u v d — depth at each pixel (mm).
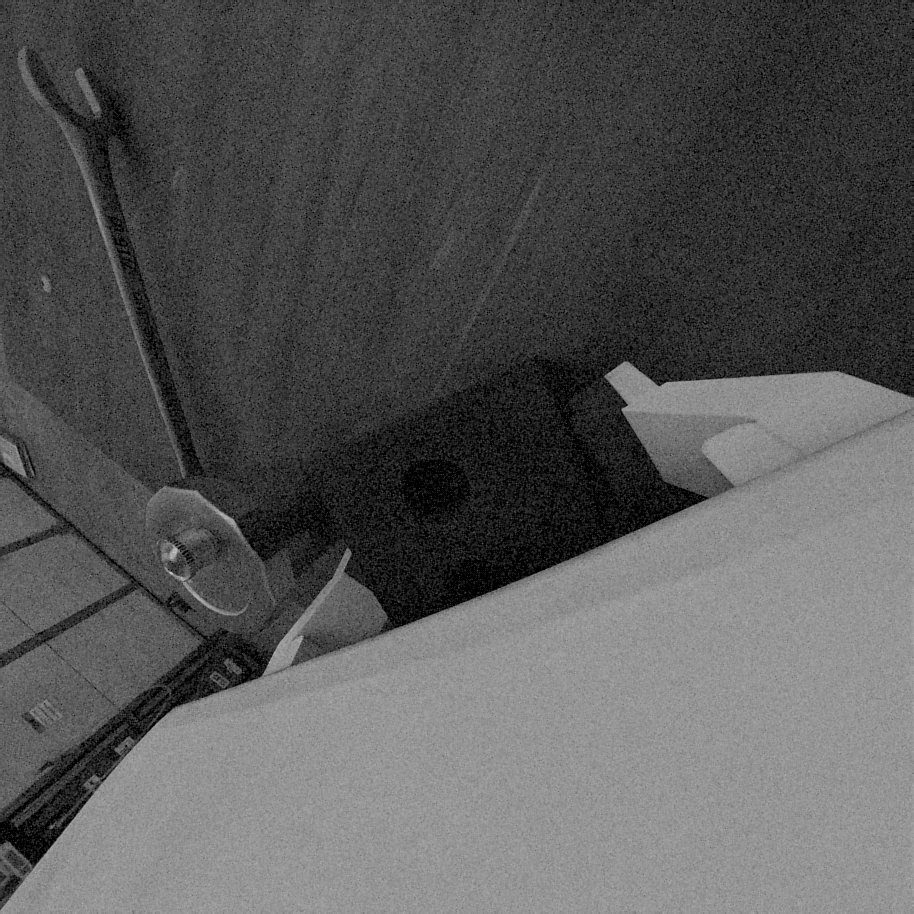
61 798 1336
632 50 64
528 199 80
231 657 1833
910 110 55
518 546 58
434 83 77
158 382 127
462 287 92
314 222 99
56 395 180
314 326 111
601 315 84
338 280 103
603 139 71
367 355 108
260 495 84
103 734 1321
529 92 72
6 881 1053
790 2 55
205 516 72
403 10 74
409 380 107
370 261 98
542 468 52
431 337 100
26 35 108
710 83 62
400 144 84
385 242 94
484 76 74
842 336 69
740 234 69
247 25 85
